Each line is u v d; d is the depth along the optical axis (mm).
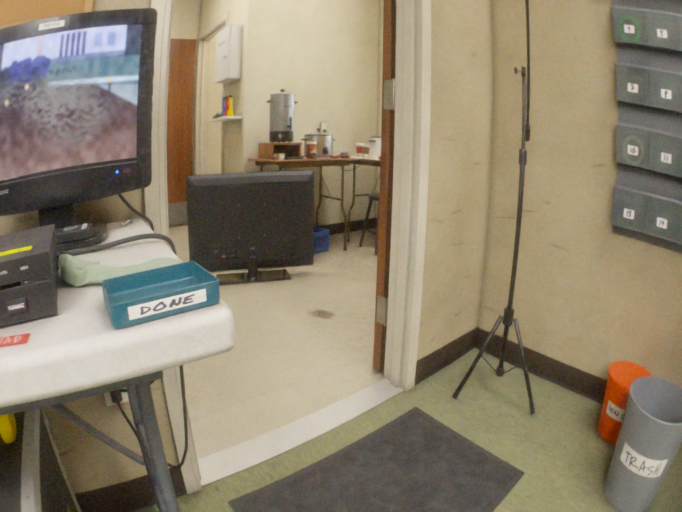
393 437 1370
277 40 3508
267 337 2092
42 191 550
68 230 555
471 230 1802
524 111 1350
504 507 1016
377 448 1314
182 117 4421
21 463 394
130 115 645
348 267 3300
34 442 453
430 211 1568
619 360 1368
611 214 1360
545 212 1627
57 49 511
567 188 1521
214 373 1717
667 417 906
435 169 1546
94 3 649
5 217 601
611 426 1178
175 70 4215
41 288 309
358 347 2032
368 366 1858
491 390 1643
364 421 1468
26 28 447
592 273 1463
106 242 619
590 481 1032
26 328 289
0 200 487
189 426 1053
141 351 330
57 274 409
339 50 4003
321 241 3827
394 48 1511
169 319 356
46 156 545
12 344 253
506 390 1634
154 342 338
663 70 1007
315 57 3828
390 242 1689
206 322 375
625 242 1318
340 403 1568
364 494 1108
